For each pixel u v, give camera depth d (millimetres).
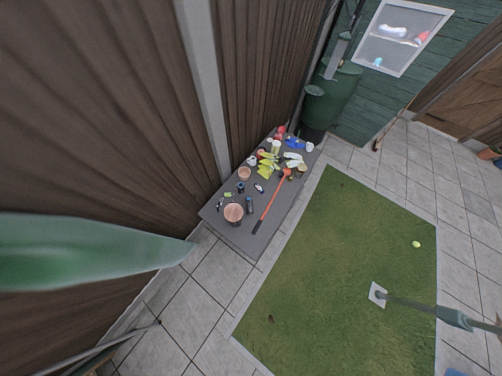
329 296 1162
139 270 567
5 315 336
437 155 2096
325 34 1370
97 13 240
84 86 283
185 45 425
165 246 790
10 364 400
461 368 859
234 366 920
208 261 1321
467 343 932
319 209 1603
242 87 811
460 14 814
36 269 265
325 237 1439
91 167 385
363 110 1716
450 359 891
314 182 1788
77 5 212
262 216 971
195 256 1340
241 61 677
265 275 1264
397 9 1725
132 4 273
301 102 2145
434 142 2272
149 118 465
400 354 913
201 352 959
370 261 1303
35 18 185
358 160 1991
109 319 839
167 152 614
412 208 1597
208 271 1275
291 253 1365
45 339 483
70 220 357
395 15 1777
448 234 1418
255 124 1257
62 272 302
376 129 1767
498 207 1594
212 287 1205
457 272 1213
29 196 285
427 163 1995
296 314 1099
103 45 273
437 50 997
